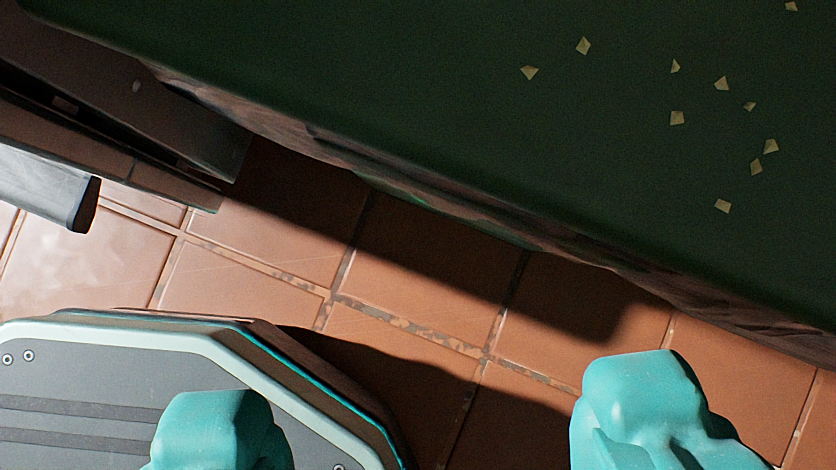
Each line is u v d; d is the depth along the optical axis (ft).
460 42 0.775
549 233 0.918
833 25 0.777
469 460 2.765
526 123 0.772
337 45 0.774
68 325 1.931
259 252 2.792
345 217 2.797
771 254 0.768
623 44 0.775
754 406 2.774
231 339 2.039
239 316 2.650
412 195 2.271
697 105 0.773
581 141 0.772
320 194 2.800
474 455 2.766
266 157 2.804
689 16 0.776
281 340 2.475
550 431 2.771
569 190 0.770
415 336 2.785
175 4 0.776
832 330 0.779
